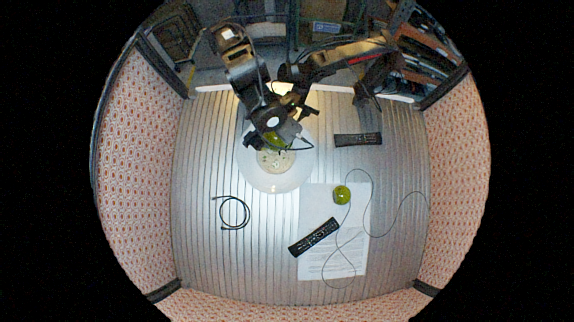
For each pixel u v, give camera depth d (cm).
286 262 70.2
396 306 48.7
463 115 47.9
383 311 48.5
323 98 84.0
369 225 72.7
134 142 49.3
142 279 37.6
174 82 66.2
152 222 58.3
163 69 55.6
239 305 61.3
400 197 74.6
